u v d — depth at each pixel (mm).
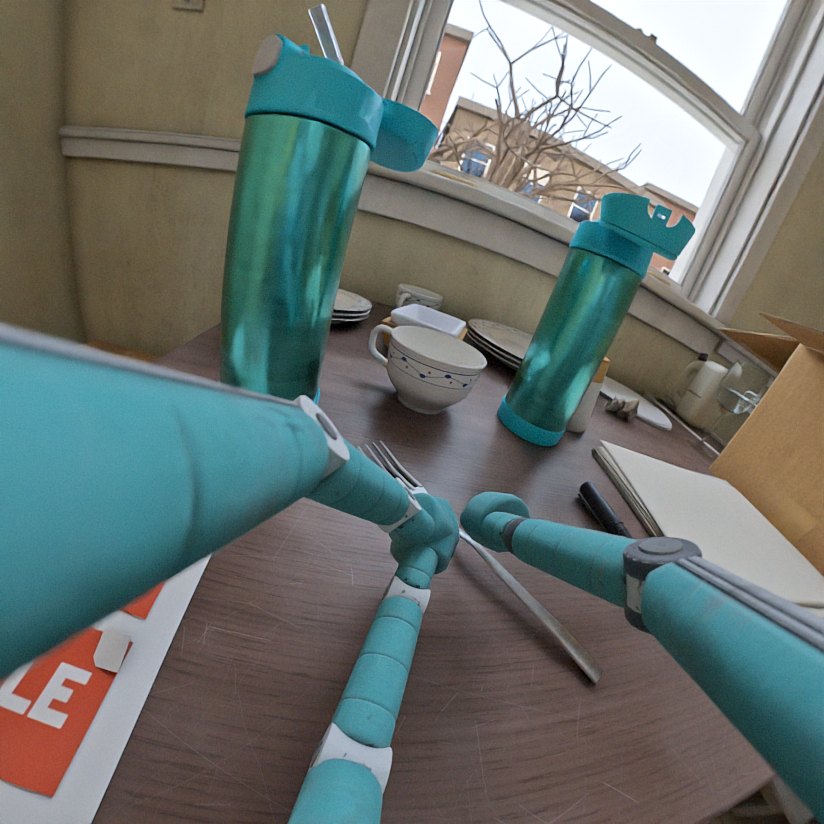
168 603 90
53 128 368
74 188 457
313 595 116
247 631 94
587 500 218
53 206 438
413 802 61
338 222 145
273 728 70
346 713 50
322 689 85
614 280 209
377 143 170
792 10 322
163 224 529
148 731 57
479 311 664
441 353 311
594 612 138
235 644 88
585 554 58
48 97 332
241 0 323
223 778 54
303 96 99
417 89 484
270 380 173
